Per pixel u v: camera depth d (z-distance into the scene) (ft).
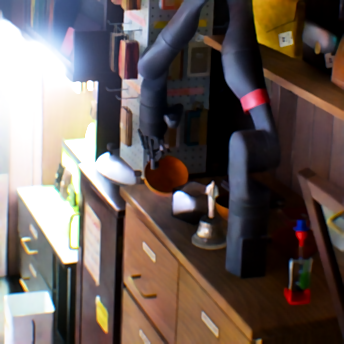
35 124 13.436
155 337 8.620
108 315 10.106
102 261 10.280
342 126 8.472
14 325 11.048
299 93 7.570
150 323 8.746
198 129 10.002
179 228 8.351
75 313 11.352
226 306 7.109
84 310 10.970
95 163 10.958
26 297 11.543
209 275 7.522
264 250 7.499
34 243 12.485
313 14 8.856
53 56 11.488
